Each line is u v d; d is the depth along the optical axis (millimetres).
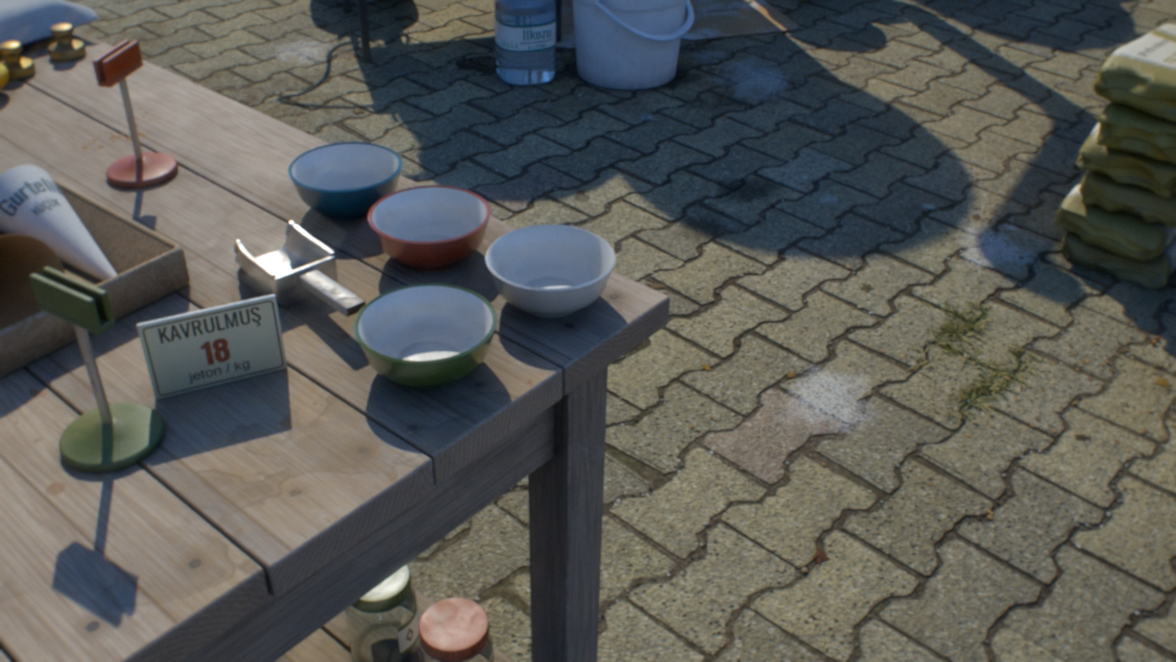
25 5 1300
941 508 1736
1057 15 3822
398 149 2808
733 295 2252
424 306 806
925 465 1828
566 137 2883
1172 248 2312
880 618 1550
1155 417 1938
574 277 873
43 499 666
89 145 1086
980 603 1573
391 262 906
